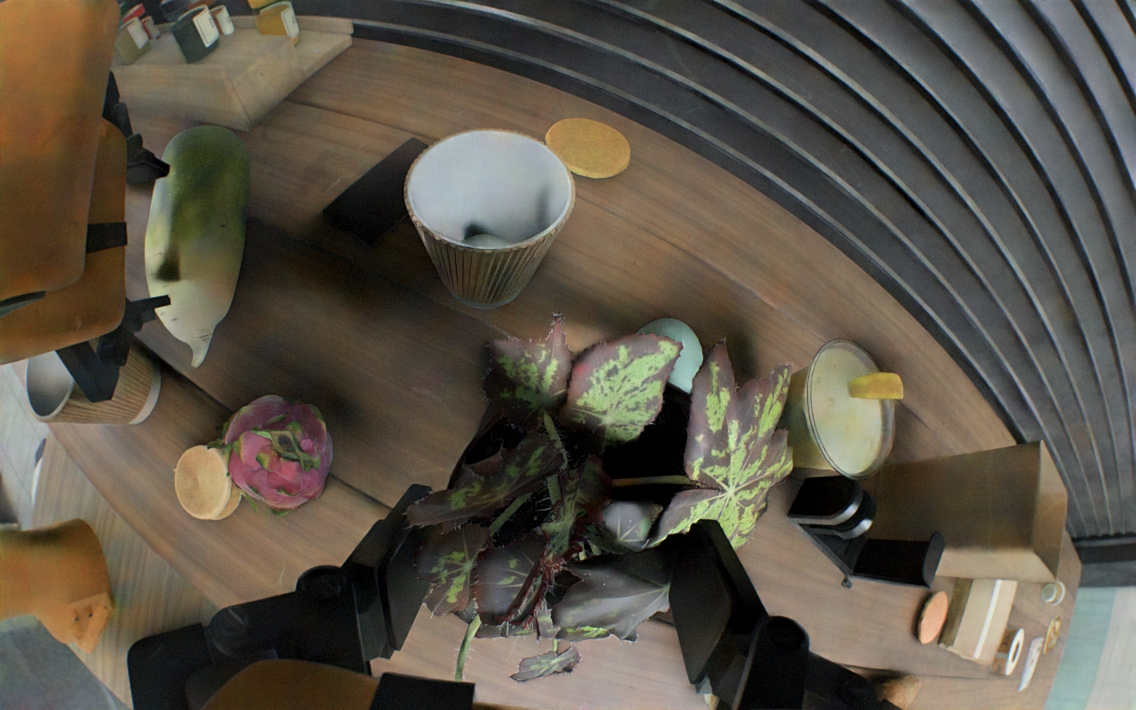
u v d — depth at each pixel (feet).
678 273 1.175
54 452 1.027
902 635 1.061
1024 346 1.263
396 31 1.488
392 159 1.087
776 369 0.456
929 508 0.889
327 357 0.957
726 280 1.203
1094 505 1.445
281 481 0.628
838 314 1.279
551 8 1.215
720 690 0.232
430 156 0.731
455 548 0.331
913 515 0.943
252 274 0.962
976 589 1.072
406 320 1.011
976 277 1.247
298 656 0.165
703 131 1.542
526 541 0.354
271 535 0.838
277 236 0.997
